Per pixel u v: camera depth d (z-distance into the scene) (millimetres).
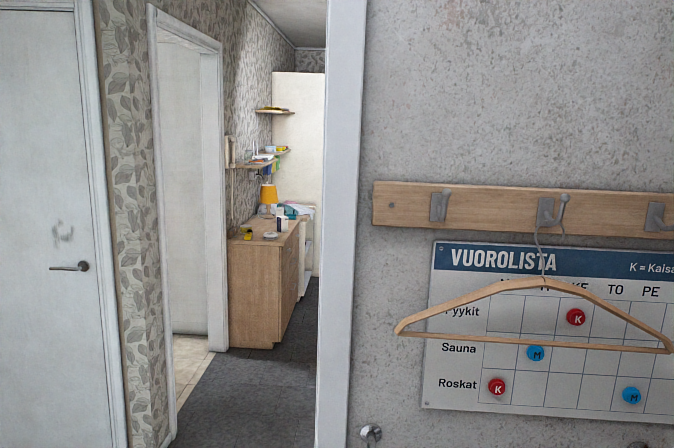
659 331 720
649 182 677
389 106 673
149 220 2000
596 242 701
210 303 3166
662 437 770
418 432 794
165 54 3036
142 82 1879
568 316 718
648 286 704
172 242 3333
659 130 660
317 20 4163
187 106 3105
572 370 743
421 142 682
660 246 697
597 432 775
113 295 1969
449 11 639
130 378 2074
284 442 2367
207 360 3130
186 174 3213
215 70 2810
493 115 667
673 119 655
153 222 2040
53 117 1824
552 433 780
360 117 663
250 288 3210
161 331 2180
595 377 744
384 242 720
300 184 4662
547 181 685
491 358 746
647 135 662
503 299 722
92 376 2085
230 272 3191
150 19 1890
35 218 1926
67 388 2106
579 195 671
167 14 2045
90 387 2098
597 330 725
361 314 750
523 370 748
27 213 1923
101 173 1846
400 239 717
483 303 725
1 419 2165
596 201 672
